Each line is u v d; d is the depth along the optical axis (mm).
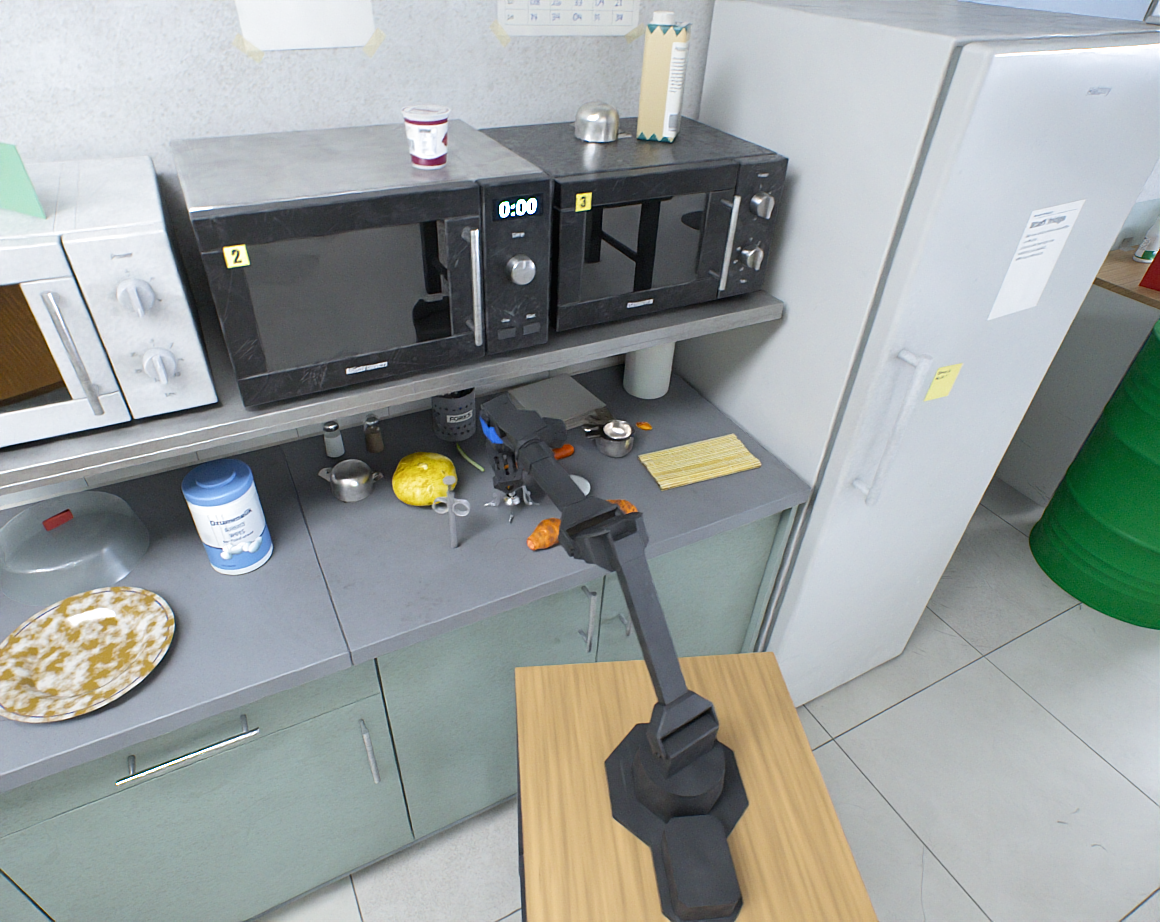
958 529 1880
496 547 1310
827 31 1202
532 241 1089
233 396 1072
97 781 1073
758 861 991
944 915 1683
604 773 1085
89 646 1092
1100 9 1974
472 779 1589
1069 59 1061
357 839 1508
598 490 1451
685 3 1415
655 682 979
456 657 1313
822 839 1018
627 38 1400
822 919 936
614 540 960
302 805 1349
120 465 977
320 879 1529
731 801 1049
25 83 1029
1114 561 2369
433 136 1012
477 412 1655
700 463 1526
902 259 1187
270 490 1408
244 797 1256
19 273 831
